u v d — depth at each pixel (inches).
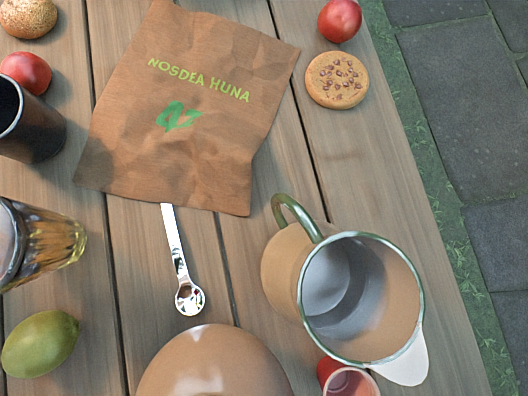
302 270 8.04
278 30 17.09
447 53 49.40
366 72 15.77
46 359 11.19
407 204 14.73
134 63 16.08
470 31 50.45
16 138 12.13
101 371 12.99
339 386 12.87
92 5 17.34
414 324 7.85
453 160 45.07
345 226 14.48
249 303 13.67
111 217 14.54
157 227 14.44
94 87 16.66
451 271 14.00
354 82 15.64
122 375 13.04
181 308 13.35
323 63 15.88
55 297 13.69
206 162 13.83
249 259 14.11
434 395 12.81
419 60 49.05
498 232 42.73
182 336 10.69
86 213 14.58
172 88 15.82
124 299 13.68
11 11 15.64
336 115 15.80
